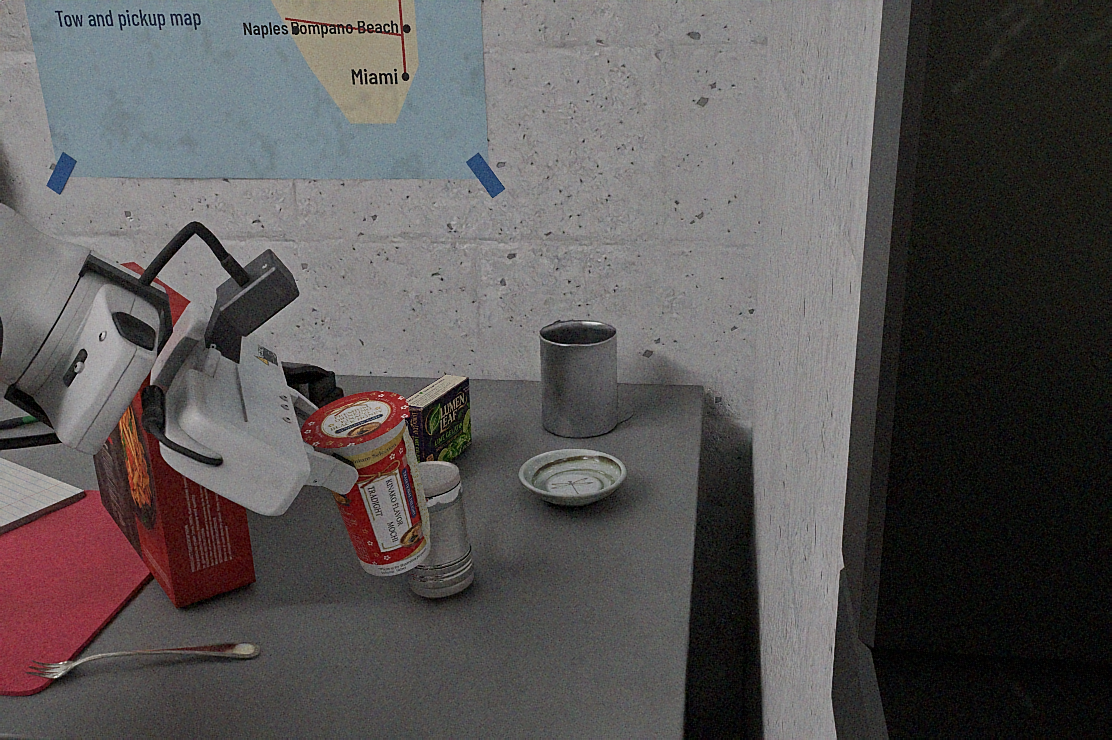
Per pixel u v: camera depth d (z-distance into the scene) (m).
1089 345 0.211
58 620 0.808
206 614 0.818
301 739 0.684
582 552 0.888
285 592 0.843
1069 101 0.197
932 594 0.235
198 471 0.584
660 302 1.205
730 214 1.160
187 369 0.656
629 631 0.783
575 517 0.944
